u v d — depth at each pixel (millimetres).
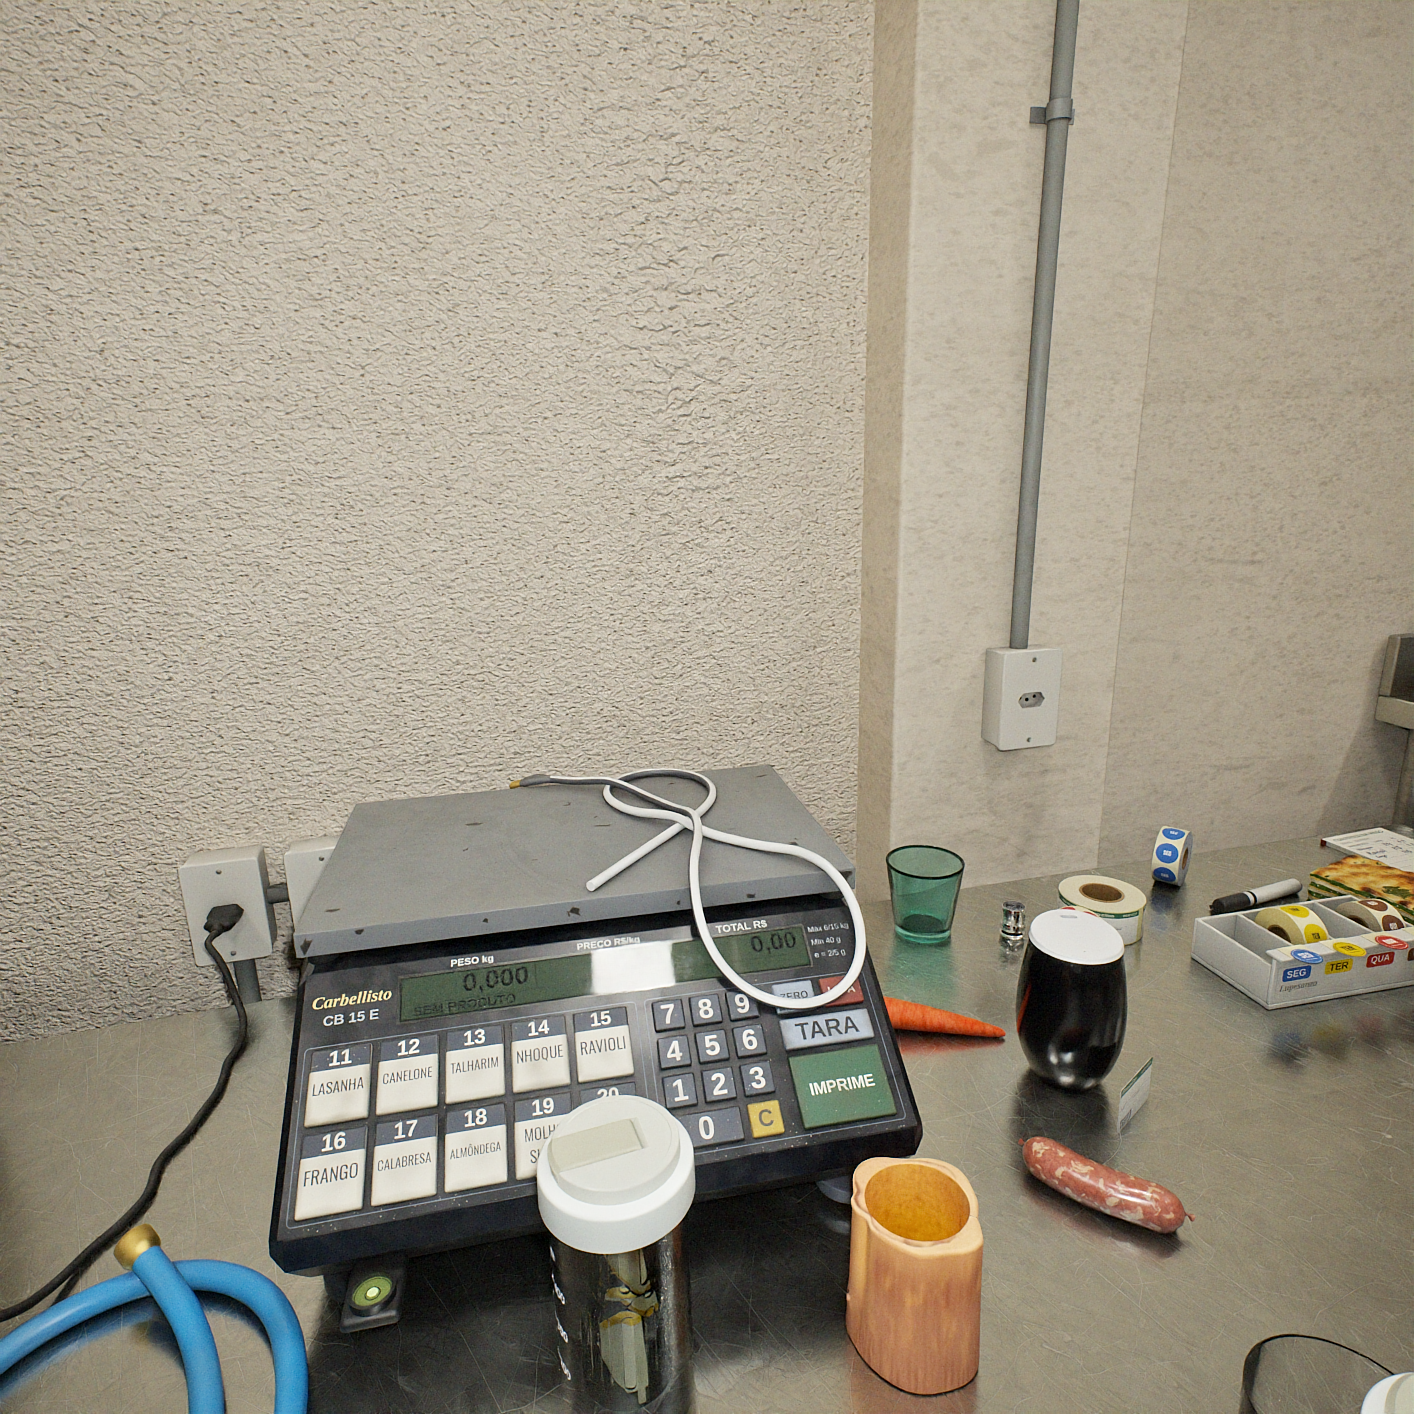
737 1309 595
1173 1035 855
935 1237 590
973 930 1045
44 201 827
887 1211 589
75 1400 558
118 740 952
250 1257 647
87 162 828
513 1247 646
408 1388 554
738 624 1093
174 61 826
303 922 663
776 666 1119
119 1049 882
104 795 962
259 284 882
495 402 961
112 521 901
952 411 988
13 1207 702
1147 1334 575
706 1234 651
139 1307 615
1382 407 1249
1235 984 926
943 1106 769
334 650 983
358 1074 603
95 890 984
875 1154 613
